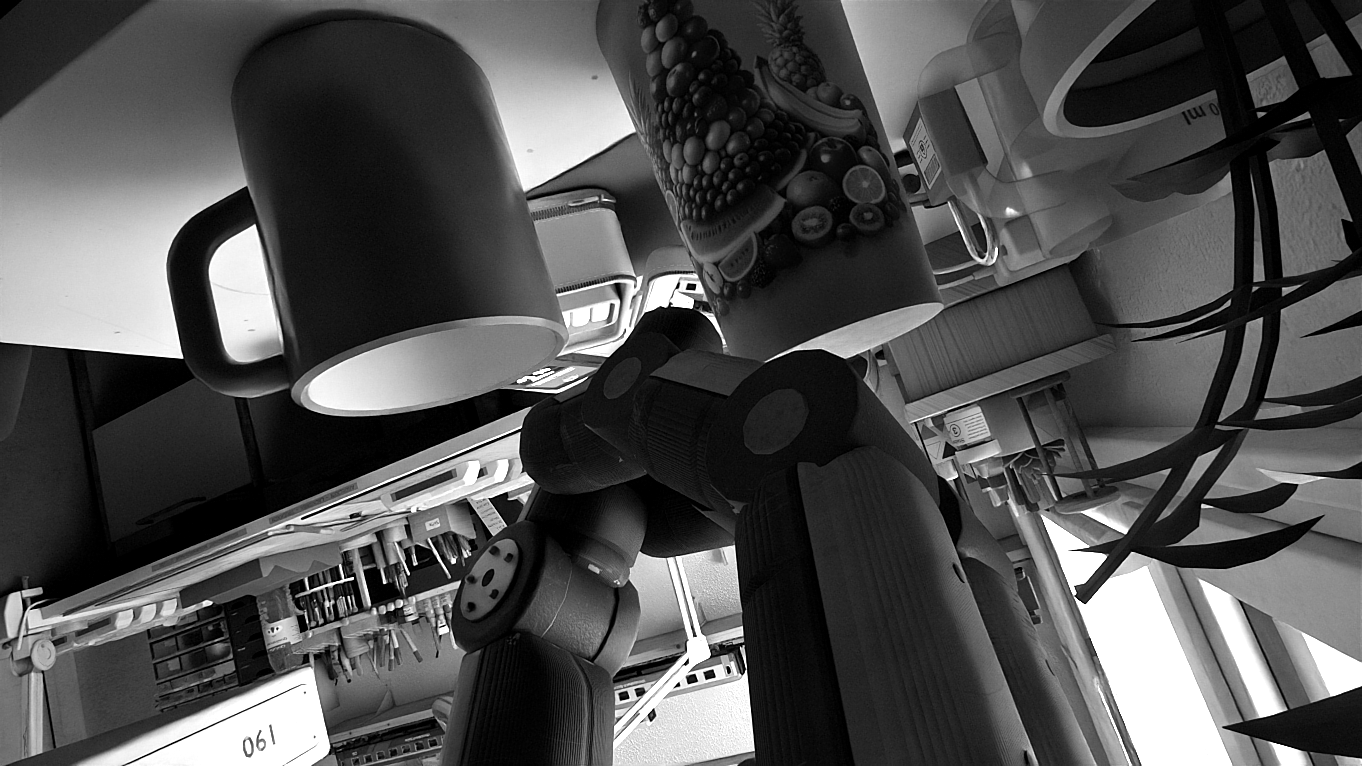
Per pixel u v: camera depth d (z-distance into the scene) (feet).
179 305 0.632
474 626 0.394
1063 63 0.491
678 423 0.315
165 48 0.556
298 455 4.983
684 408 0.314
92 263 0.798
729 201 0.588
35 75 0.555
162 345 1.055
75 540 5.004
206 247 0.654
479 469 4.144
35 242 0.730
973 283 1.942
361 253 0.527
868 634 0.187
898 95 1.058
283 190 0.550
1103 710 3.977
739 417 0.283
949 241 2.001
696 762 5.547
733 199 0.585
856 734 0.170
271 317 1.087
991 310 1.953
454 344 0.767
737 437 0.276
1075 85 0.638
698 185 0.608
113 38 0.532
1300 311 1.082
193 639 6.754
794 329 0.567
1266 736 0.340
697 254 0.641
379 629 6.084
